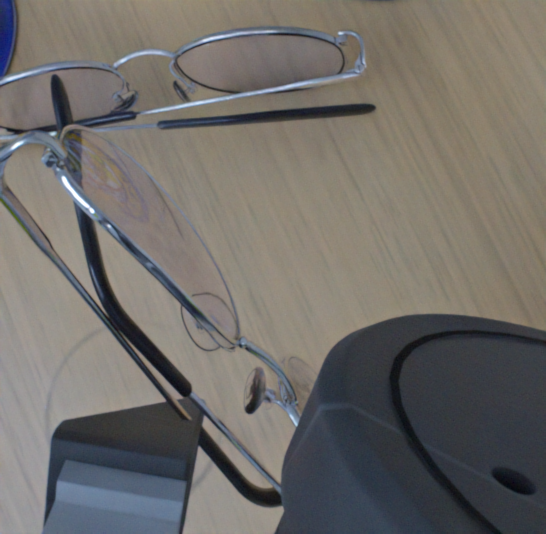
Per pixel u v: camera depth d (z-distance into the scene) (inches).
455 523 2.20
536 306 13.06
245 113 14.46
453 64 13.86
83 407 14.30
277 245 14.02
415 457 2.44
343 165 13.99
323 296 13.75
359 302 13.62
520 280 13.16
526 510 2.38
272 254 14.02
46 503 8.02
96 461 7.89
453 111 13.75
